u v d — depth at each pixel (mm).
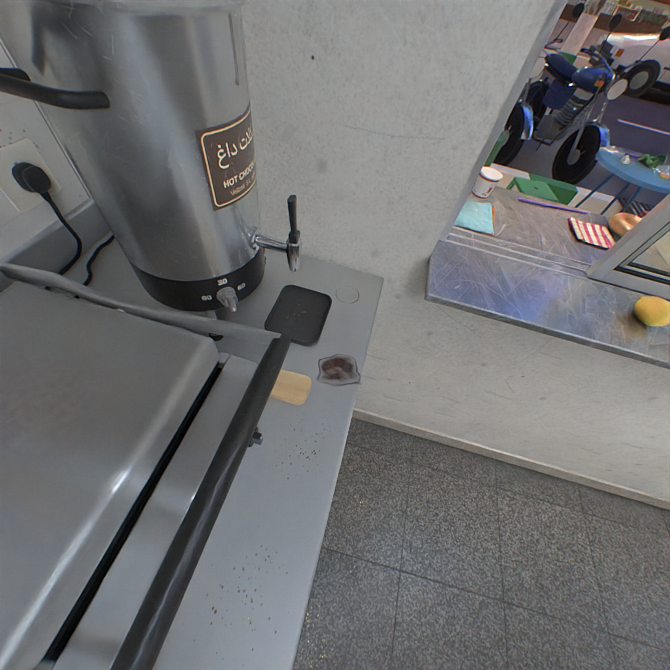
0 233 464
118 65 233
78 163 307
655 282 642
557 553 1221
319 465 433
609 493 1396
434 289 578
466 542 1195
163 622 184
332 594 1044
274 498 401
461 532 1213
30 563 207
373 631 1005
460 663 991
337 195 581
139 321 329
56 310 322
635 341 578
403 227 601
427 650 998
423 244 621
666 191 1774
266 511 391
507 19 357
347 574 1082
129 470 250
